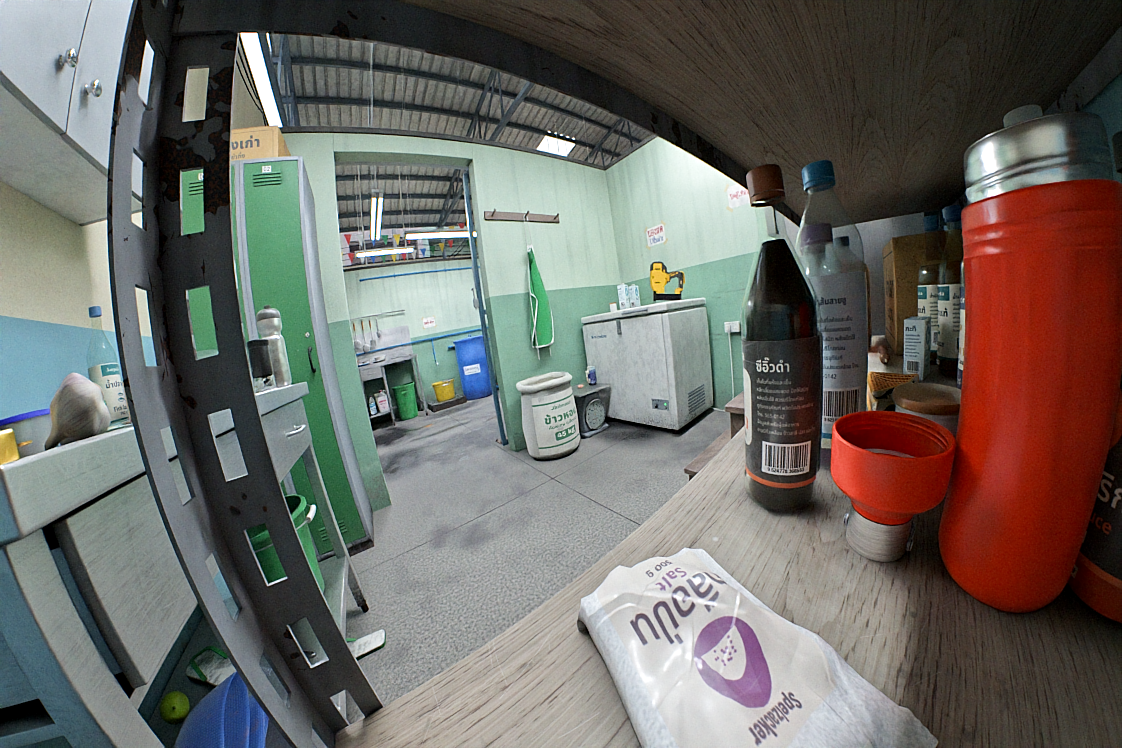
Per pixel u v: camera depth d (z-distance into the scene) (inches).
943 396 7.18
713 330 93.43
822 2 5.24
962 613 3.76
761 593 6.65
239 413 3.65
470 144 78.09
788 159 15.66
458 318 200.91
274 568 21.53
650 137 93.83
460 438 115.02
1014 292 2.98
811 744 2.69
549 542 49.49
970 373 4.26
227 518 3.42
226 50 2.70
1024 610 2.76
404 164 71.80
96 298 12.87
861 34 5.94
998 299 3.33
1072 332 2.09
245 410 3.72
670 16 6.40
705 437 78.26
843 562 6.55
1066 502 2.24
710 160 13.85
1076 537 2.08
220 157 3.07
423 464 93.15
